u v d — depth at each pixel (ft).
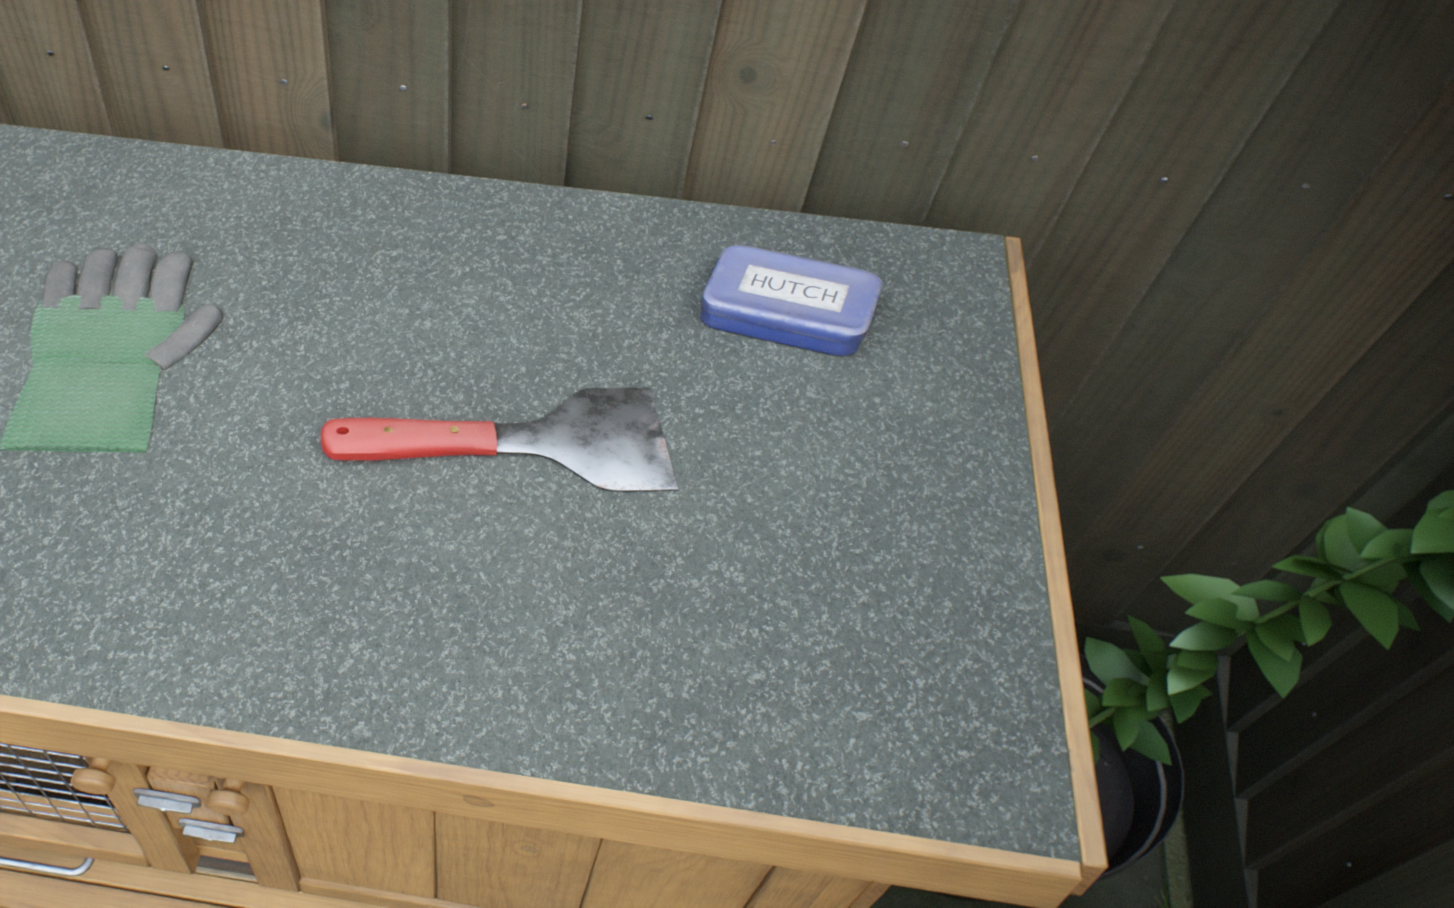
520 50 3.819
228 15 3.908
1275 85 3.490
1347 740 4.788
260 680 2.645
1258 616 3.847
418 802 2.586
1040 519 2.983
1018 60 3.595
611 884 3.360
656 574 2.850
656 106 3.900
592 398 3.200
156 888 4.101
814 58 3.666
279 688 2.633
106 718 2.579
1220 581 3.911
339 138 4.255
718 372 3.293
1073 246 4.109
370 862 3.548
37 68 4.192
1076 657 2.722
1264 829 5.179
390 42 3.874
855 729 2.594
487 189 3.806
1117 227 4.003
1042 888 2.435
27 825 3.879
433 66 3.901
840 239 3.676
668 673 2.676
